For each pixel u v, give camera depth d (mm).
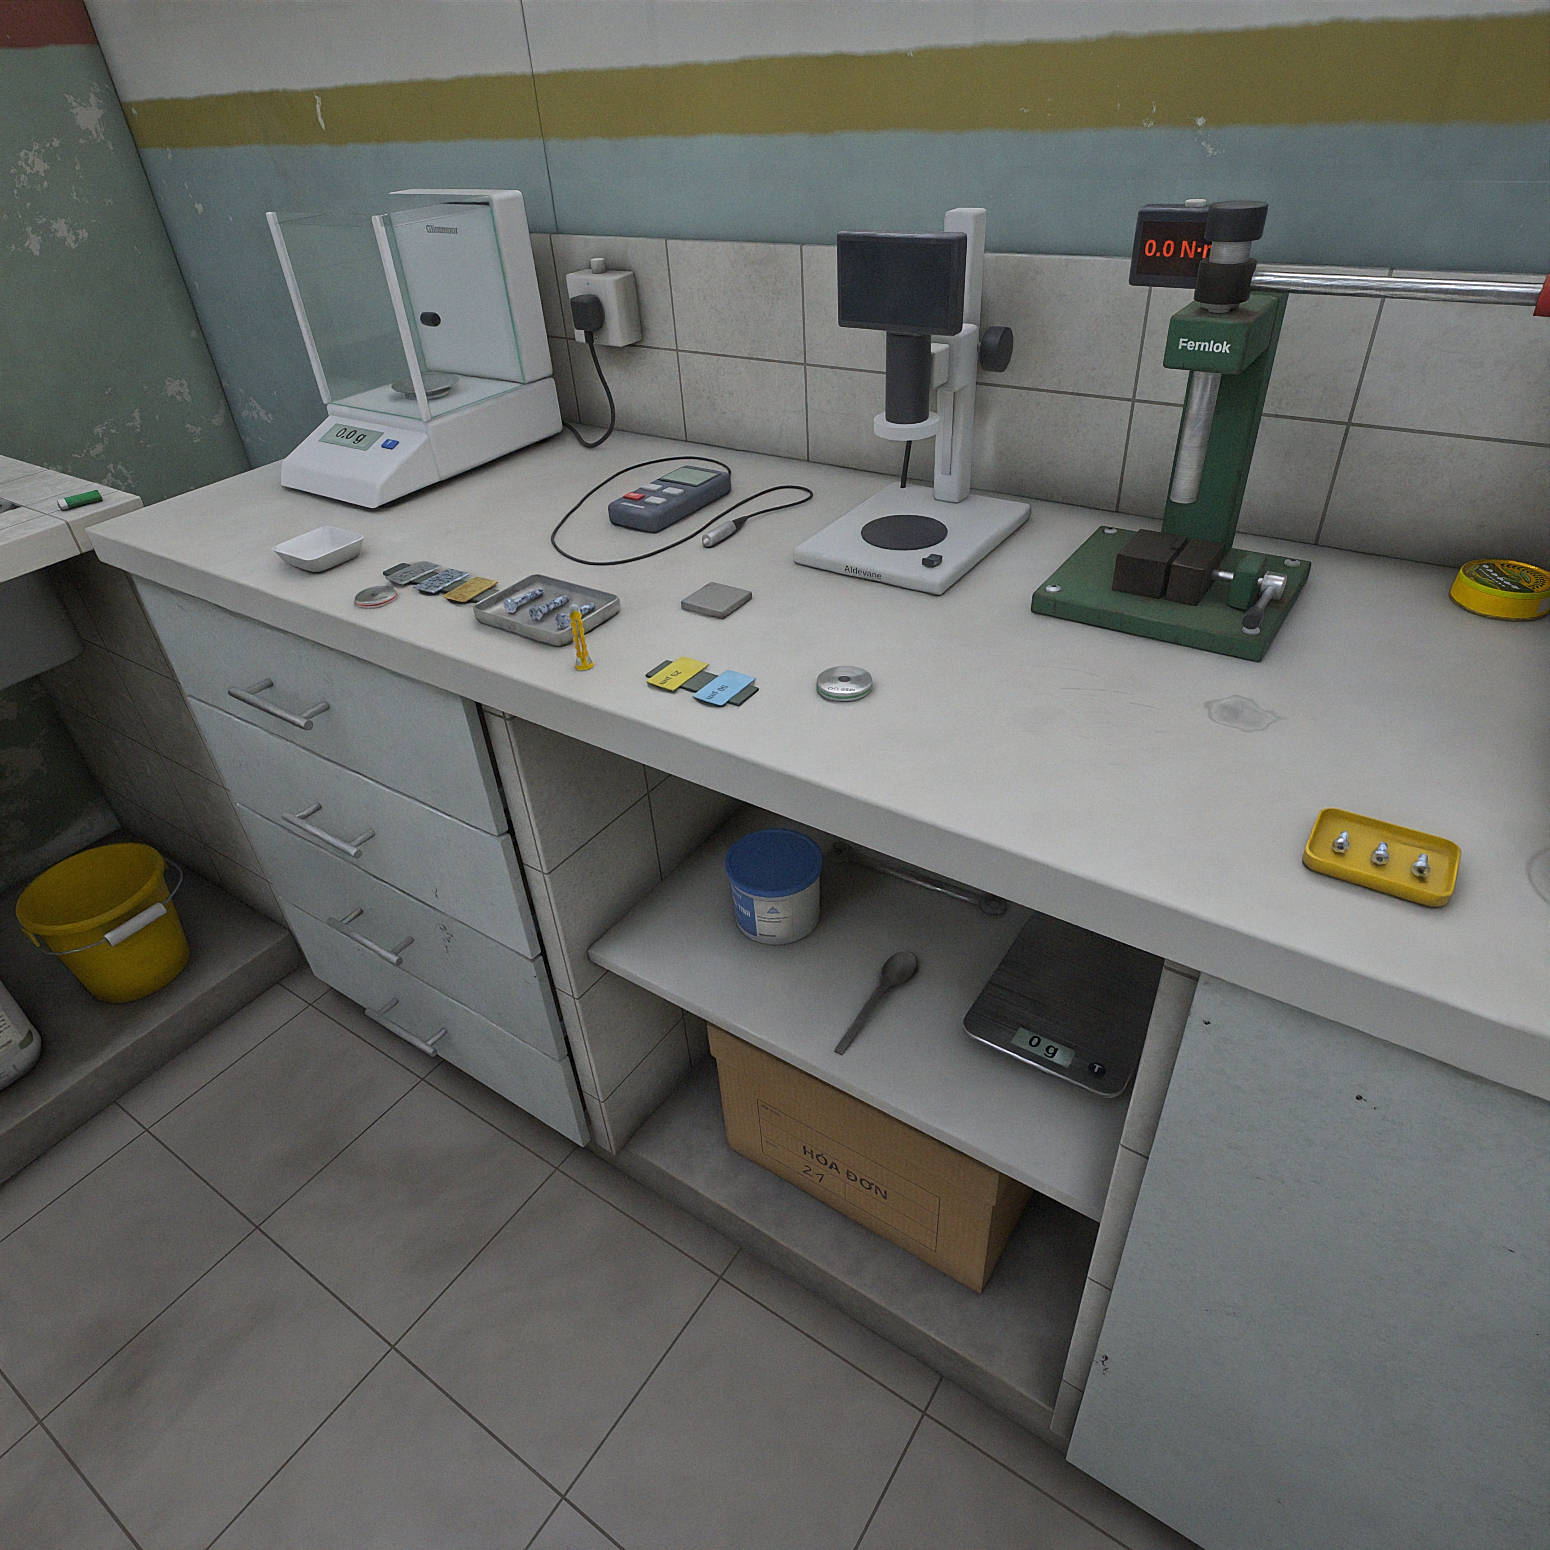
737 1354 1259
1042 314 1045
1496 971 556
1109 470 1088
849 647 897
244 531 1220
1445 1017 546
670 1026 1424
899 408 959
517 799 1054
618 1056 1333
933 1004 1102
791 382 1256
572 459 1368
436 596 1036
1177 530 949
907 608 951
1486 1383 678
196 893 1919
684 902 1258
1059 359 1058
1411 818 664
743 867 1170
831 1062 1047
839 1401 1208
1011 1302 1212
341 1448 1199
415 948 1384
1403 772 704
